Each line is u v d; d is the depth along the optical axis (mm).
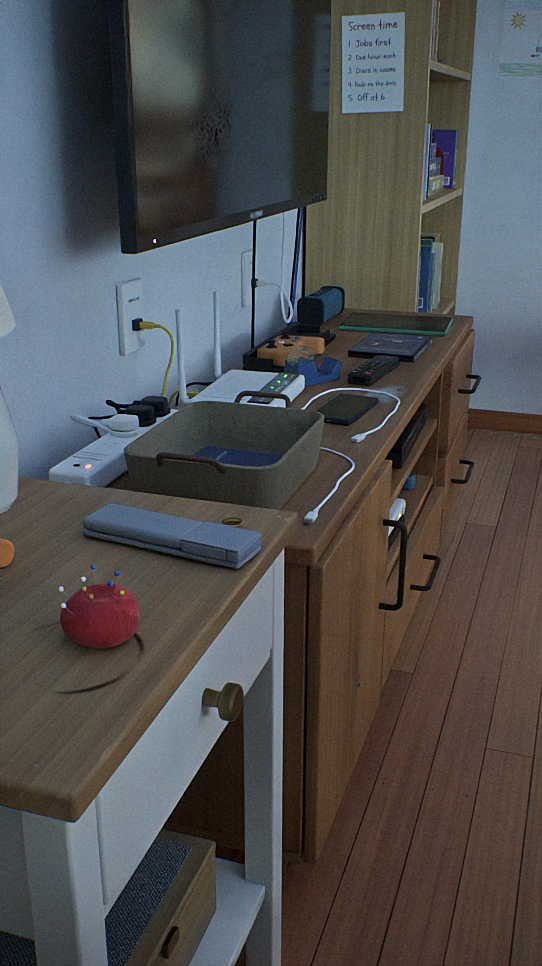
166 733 733
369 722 1508
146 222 1277
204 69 1399
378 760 1590
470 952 1224
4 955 900
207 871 1033
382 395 1658
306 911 1286
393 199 2324
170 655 720
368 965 1205
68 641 738
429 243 2879
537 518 2560
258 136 1650
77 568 858
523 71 2889
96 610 707
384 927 1261
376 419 1527
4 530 936
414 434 1839
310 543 1079
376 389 1697
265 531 937
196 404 1346
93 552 890
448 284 3120
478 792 1516
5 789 584
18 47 1185
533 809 1479
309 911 1286
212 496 1126
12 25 1168
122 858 680
